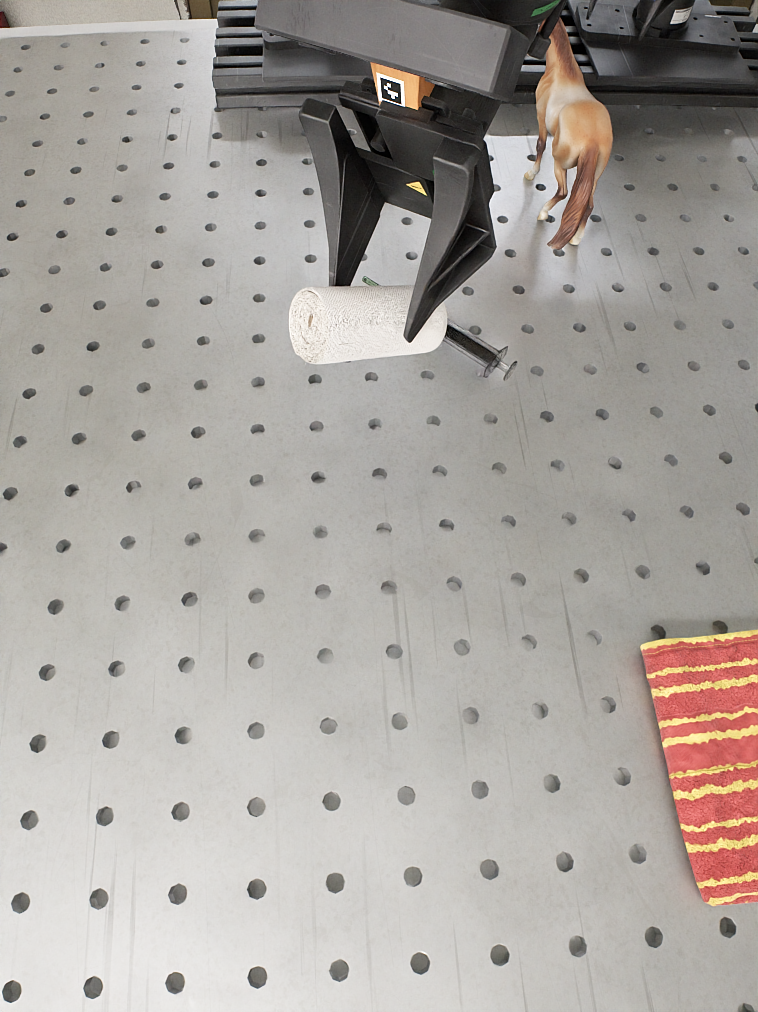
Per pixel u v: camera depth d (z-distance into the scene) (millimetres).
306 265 658
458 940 413
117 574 512
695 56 769
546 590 518
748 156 761
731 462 574
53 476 547
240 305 632
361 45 282
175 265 653
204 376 595
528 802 450
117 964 401
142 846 431
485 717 474
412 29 270
